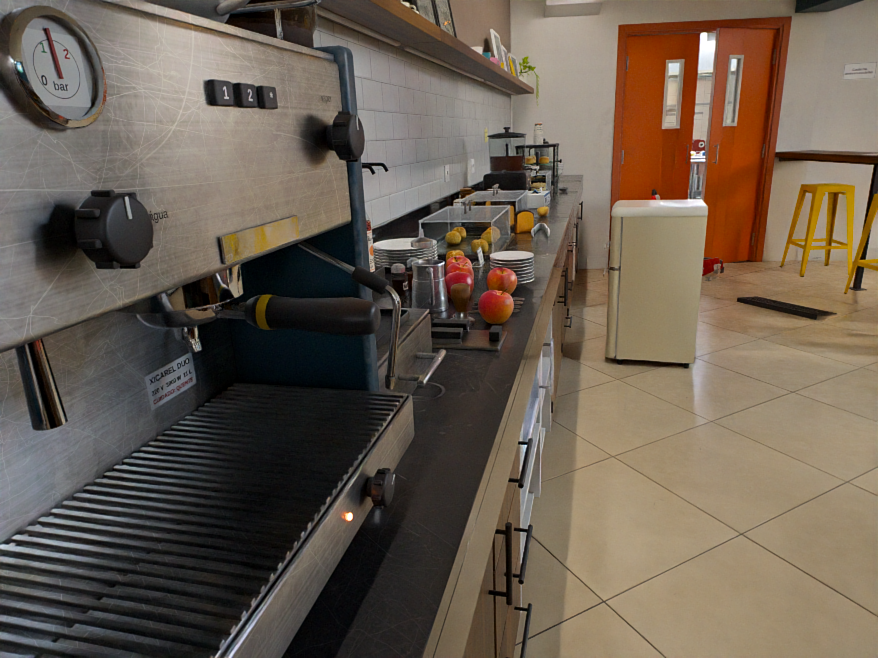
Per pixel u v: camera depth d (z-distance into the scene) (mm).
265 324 461
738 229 5788
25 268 264
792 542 1947
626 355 3445
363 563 568
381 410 620
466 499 661
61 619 360
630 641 1599
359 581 545
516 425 1021
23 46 256
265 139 452
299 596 412
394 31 1949
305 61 508
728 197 5634
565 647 1590
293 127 492
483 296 1253
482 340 1147
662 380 3238
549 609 1718
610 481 2331
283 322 457
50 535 439
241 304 471
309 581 426
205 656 326
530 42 5313
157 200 343
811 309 4290
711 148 5408
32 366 325
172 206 355
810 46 5319
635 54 5378
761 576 1807
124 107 316
